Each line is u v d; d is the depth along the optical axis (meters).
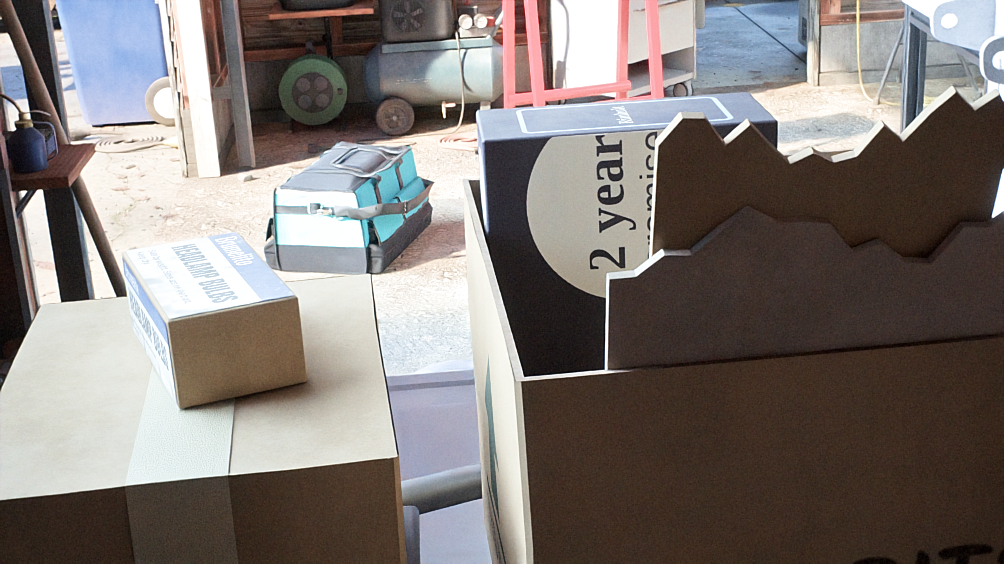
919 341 0.672
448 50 5.629
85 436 0.754
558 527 0.680
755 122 0.847
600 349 0.889
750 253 0.633
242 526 0.711
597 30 5.654
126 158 5.563
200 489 0.701
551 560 0.686
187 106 5.169
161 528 0.704
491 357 0.804
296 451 0.724
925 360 0.671
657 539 0.687
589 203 0.857
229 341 0.775
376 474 0.712
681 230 0.629
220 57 5.775
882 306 0.658
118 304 0.933
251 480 0.704
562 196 0.855
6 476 0.714
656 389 0.662
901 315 0.662
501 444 0.761
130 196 5.073
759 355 0.666
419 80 5.613
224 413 0.771
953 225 0.644
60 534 0.700
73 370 0.837
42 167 2.317
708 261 0.633
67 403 0.794
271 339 0.785
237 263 0.838
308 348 0.850
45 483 0.705
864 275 0.647
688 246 0.635
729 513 0.686
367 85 5.653
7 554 0.700
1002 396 0.681
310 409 0.771
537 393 0.658
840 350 0.667
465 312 3.868
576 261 0.869
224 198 4.987
